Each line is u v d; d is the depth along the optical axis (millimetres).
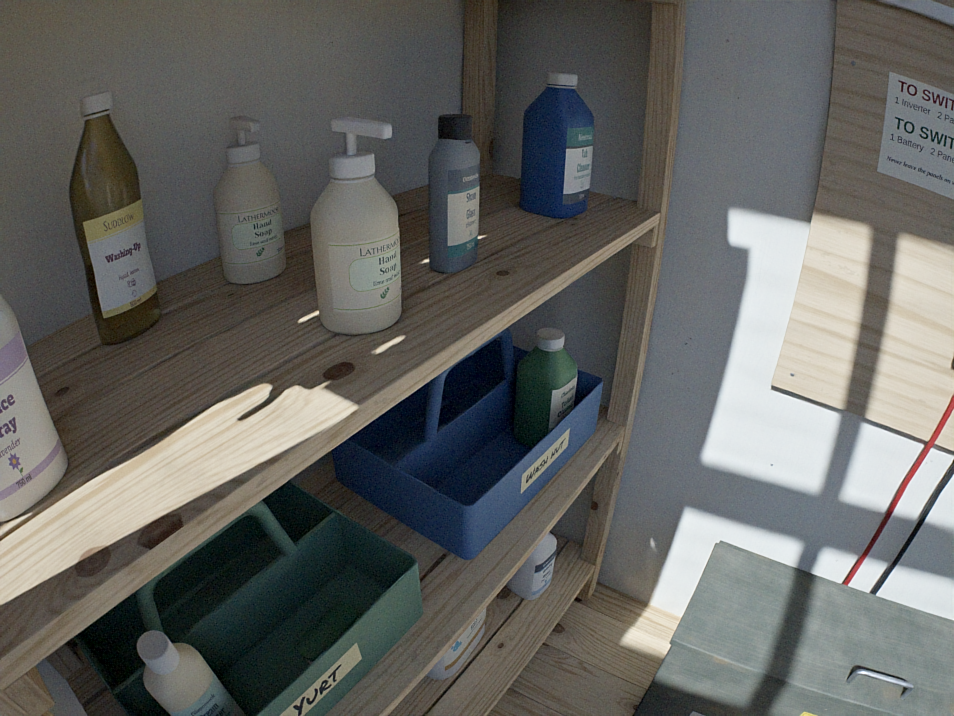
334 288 408
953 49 459
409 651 586
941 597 776
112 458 288
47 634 178
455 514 674
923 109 530
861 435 793
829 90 617
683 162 795
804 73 627
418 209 748
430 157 490
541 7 795
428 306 480
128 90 423
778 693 711
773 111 681
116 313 395
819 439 842
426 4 729
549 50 826
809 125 659
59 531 230
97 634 479
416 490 703
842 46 562
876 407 743
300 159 657
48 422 253
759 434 907
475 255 562
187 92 484
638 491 1109
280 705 424
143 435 311
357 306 415
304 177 673
